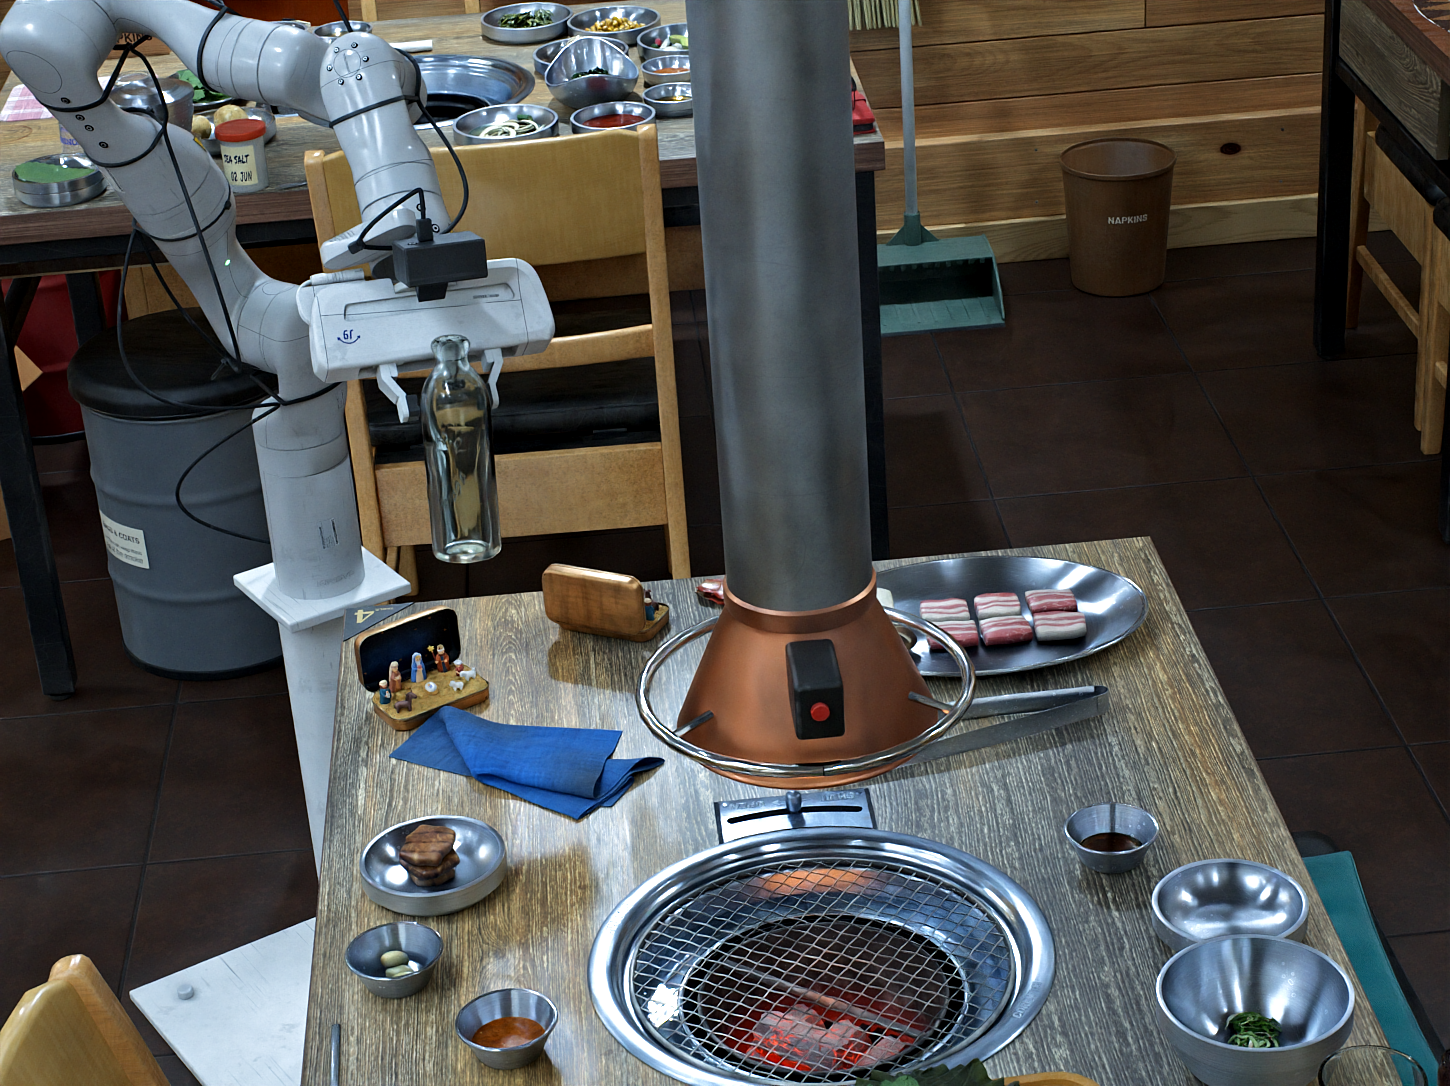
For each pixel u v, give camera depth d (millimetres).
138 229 2638
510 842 2174
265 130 3547
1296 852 2094
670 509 3621
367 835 2195
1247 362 4645
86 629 4057
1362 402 4478
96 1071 1855
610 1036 1946
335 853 2175
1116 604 2435
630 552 4168
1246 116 5031
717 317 1757
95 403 3730
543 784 2227
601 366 3749
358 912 2101
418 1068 1927
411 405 2274
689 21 1681
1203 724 2266
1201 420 4455
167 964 3294
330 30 4142
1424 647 3772
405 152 2319
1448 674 3705
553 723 2332
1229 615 3884
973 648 2398
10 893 3450
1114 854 2059
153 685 3897
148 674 3926
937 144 5004
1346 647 3785
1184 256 5081
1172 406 4509
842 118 1698
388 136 2318
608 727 2320
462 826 2164
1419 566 3977
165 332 3867
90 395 3731
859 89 3779
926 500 4262
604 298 5073
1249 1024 1885
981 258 4908
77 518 4390
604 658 2425
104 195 3585
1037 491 4266
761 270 1719
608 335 3495
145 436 3731
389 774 2275
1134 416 4484
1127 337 4769
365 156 2321
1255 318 4808
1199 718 2275
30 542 3756
